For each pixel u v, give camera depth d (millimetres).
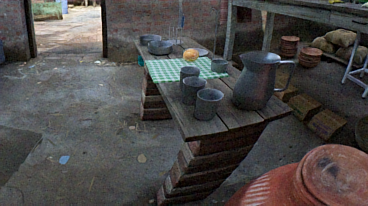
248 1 1586
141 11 2392
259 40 2164
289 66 1501
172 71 780
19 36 2666
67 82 2020
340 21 584
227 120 398
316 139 435
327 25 1603
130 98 1595
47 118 1385
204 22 2280
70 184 706
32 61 2701
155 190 579
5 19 2668
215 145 390
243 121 371
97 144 1046
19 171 813
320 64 1267
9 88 1917
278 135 671
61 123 1312
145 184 641
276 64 385
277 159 475
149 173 722
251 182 178
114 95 1678
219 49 2276
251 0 1540
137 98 1580
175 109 512
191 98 513
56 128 1251
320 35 1723
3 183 702
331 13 663
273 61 432
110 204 529
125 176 730
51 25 5219
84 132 1187
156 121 1214
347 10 514
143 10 2387
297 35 2033
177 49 1049
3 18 2670
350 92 600
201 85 537
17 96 1751
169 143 951
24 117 1403
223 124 387
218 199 380
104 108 1480
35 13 5831
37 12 5818
